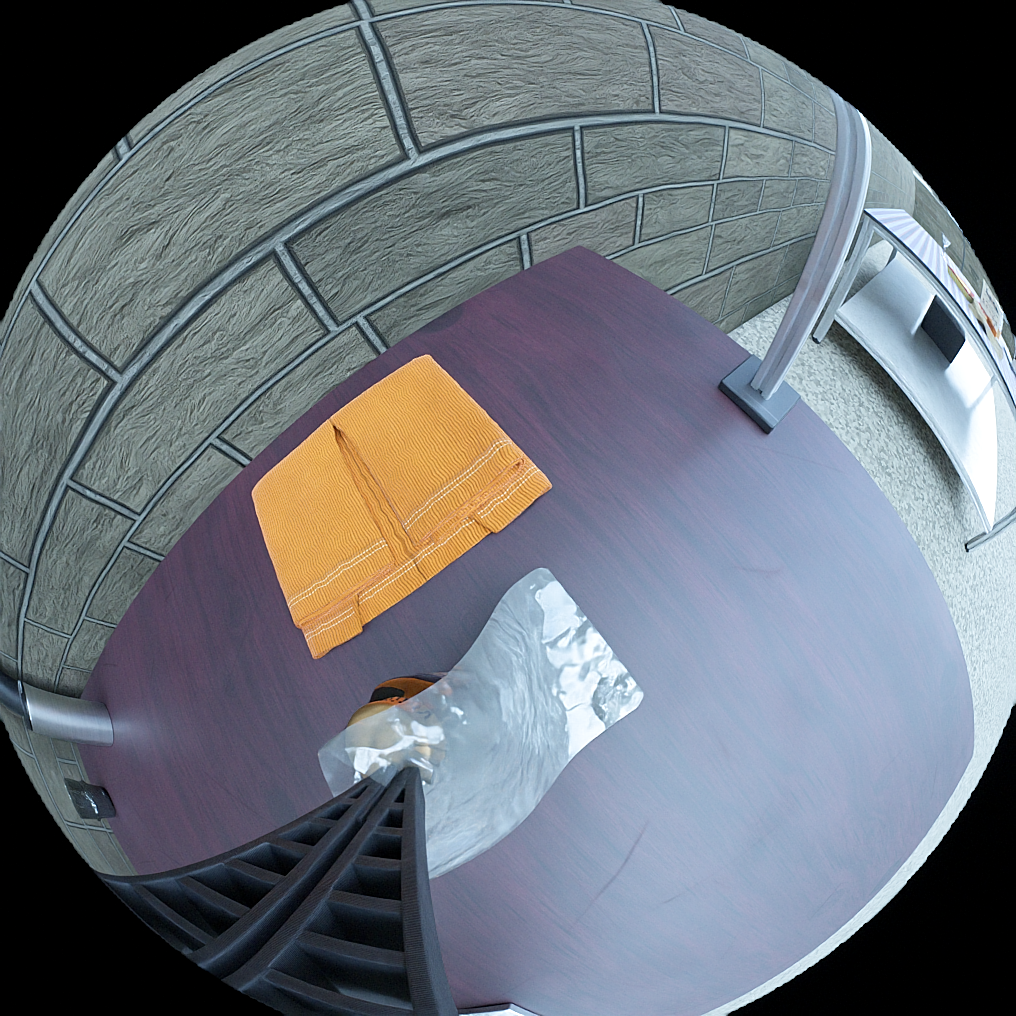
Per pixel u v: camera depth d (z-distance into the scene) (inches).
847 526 8.74
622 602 9.44
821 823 5.70
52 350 5.83
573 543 10.18
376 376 13.56
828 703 7.20
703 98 11.56
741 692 8.01
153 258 7.98
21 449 6.30
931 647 6.41
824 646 7.82
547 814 7.80
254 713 9.83
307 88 5.67
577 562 9.99
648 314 12.61
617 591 9.56
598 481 10.65
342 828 2.14
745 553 9.23
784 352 8.28
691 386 11.24
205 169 6.40
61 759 12.90
